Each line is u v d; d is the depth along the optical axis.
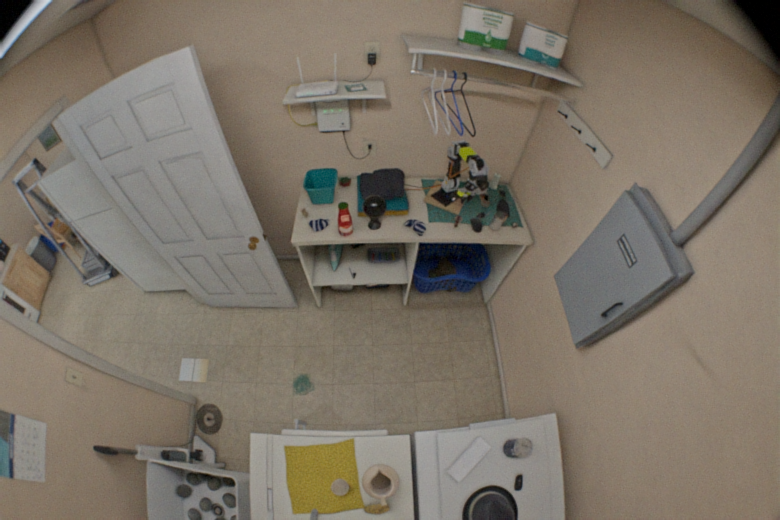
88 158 0.827
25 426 0.474
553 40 0.800
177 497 1.161
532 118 1.386
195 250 1.618
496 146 1.604
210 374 2.095
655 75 0.503
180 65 0.624
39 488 0.434
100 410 0.988
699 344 0.550
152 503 0.953
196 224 1.406
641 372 0.814
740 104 0.224
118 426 1.102
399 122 1.470
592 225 1.094
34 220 2.183
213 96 1.160
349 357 2.217
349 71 1.168
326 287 2.485
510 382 2.005
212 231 1.480
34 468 0.449
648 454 0.700
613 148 0.859
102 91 0.576
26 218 1.997
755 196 0.288
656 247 0.646
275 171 1.725
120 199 1.125
